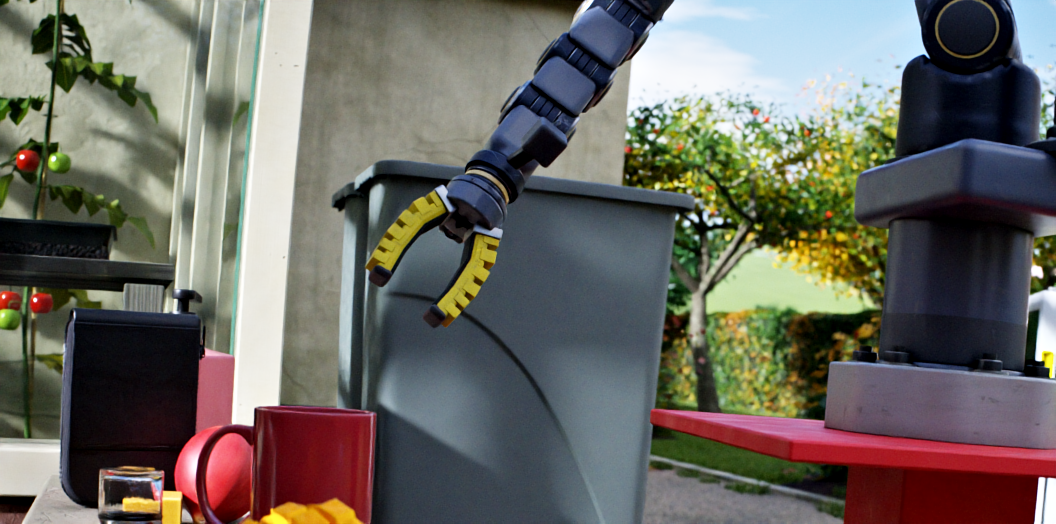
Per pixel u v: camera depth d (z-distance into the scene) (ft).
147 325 3.173
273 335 4.369
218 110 6.096
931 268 2.723
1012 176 2.446
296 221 19.798
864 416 2.716
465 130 20.824
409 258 6.041
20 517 3.964
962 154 2.426
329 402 20.442
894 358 2.718
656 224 6.554
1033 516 2.807
